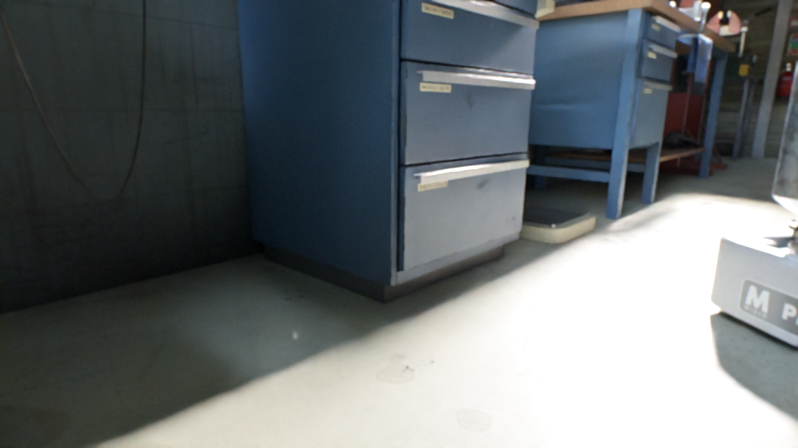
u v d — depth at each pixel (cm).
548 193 275.4
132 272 127.9
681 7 350.9
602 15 203.4
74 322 104.9
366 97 106.1
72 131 112.8
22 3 102.4
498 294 123.1
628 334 101.6
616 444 67.9
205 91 134.4
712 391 81.1
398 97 104.7
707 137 336.1
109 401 76.8
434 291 124.7
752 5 493.3
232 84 139.9
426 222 113.6
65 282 116.8
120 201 122.9
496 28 121.8
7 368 86.2
